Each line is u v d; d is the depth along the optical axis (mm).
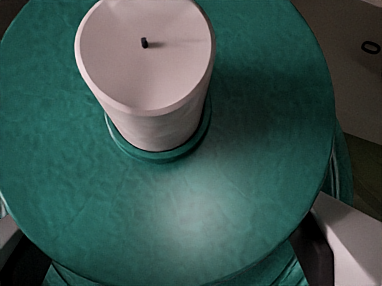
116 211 105
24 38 108
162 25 74
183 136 96
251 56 108
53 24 109
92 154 106
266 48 108
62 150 106
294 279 213
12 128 106
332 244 103
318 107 107
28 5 109
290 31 109
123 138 102
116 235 104
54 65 108
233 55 108
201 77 73
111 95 72
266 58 108
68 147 106
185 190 105
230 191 105
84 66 72
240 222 105
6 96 107
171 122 80
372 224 105
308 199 105
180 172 105
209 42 73
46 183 105
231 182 105
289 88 107
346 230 103
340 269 99
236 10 109
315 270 107
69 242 104
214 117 107
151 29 74
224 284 208
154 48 73
